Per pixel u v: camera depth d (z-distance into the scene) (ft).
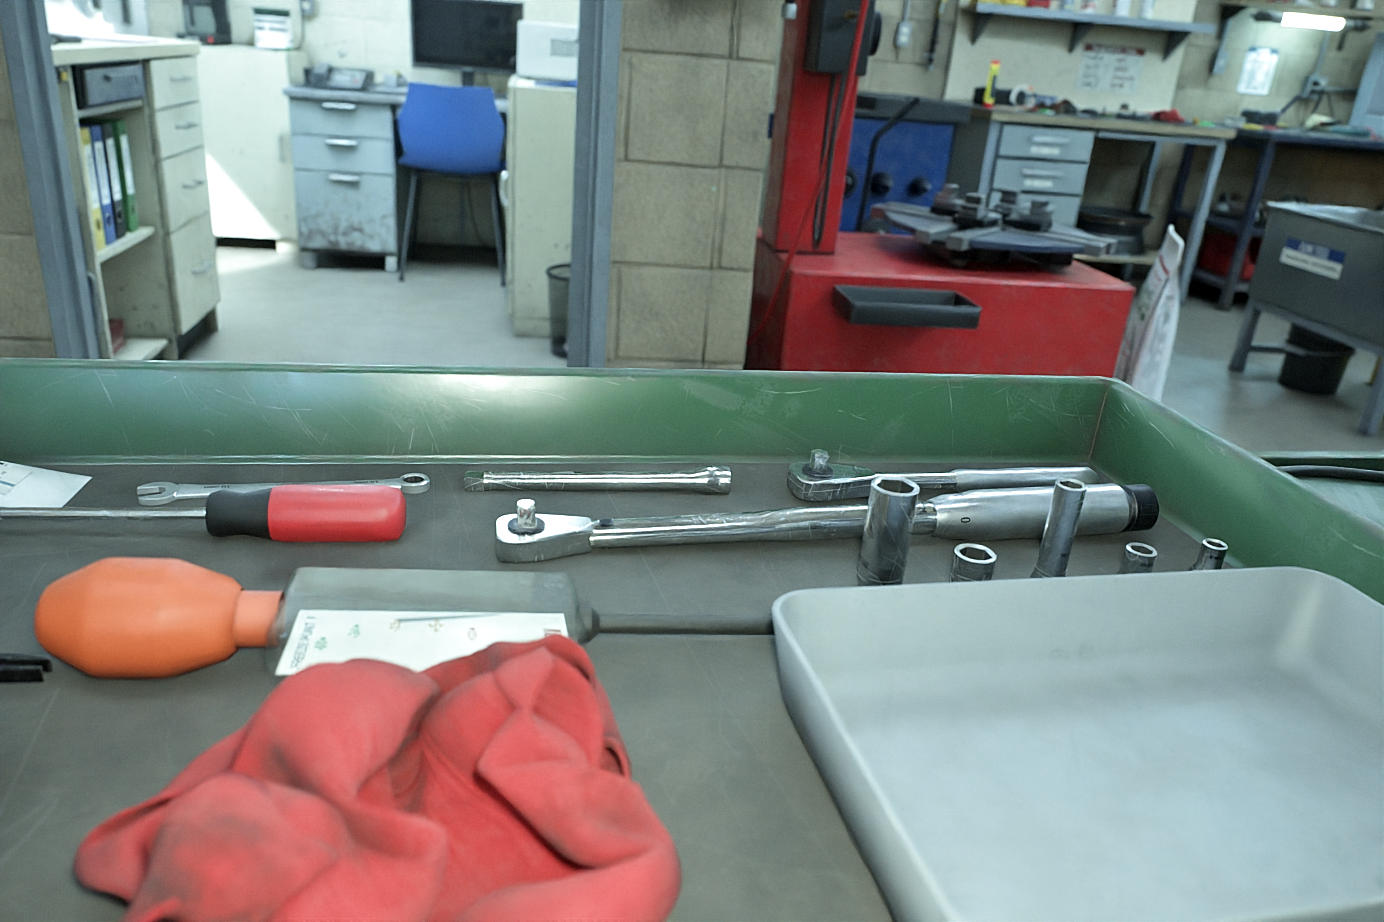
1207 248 17.904
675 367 7.196
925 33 16.586
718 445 2.107
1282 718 1.404
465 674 1.247
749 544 1.775
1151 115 15.775
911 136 12.323
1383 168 18.629
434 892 0.882
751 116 6.593
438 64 15.140
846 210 12.571
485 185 16.569
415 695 1.054
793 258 8.058
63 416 1.836
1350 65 17.780
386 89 14.661
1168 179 18.141
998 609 1.421
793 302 7.742
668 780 1.195
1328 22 16.735
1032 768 1.261
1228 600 1.512
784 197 8.074
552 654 1.134
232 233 15.012
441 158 13.863
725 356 7.214
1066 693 1.419
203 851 0.824
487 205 16.707
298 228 14.204
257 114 14.431
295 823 0.874
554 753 1.005
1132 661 1.485
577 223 7.116
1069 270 8.524
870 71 16.710
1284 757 1.322
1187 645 1.513
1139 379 9.518
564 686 1.122
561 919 0.856
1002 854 1.119
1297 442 10.829
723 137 6.621
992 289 7.924
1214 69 17.331
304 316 12.280
